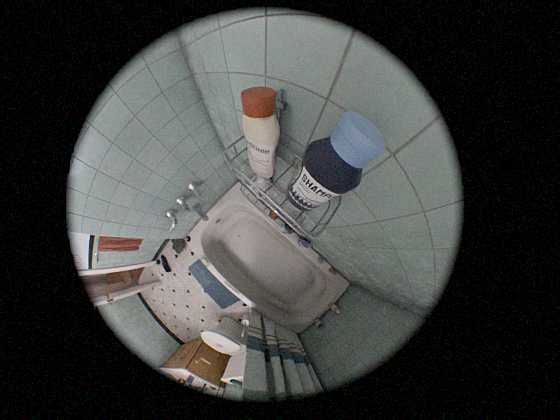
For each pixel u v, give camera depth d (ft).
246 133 0.481
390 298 0.833
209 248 3.131
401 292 0.509
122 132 0.370
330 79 0.208
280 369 0.537
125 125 0.357
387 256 0.587
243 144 1.226
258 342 1.173
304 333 2.003
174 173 1.372
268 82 0.377
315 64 0.182
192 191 2.013
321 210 1.088
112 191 0.549
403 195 0.283
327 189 0.390
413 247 0.298
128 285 2.361
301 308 2.907
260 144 0.490
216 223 3.302
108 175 0.430
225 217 3.488
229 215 3.579
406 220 0.312
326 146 0.276
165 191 1.415
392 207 0.377
